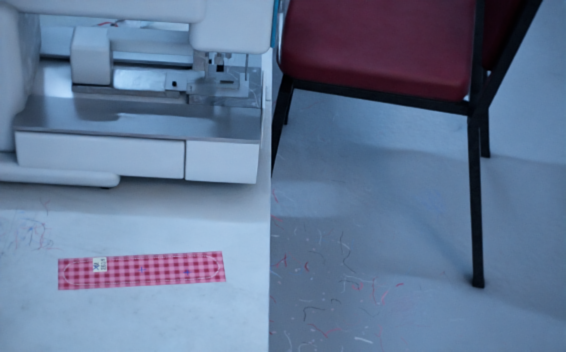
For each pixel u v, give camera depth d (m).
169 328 1.370
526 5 2.022
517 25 2.050
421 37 2.298
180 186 1.544
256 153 1.483
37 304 1.381
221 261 1.450
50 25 1.776
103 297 1.397
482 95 2.161
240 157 1.488
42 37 1.588
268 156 1.599
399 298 2.454
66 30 1.603
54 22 1.782
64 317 1.370
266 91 1.553
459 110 2.247
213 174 1.508
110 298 1.396
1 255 1.433
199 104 1.511
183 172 1.508
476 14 2.467
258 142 1.471
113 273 1.423
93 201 1.512
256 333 1.375
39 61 1.568
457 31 2.322
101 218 1.491
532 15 2.032
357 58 2.233
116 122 1.473
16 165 1.500
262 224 1.505
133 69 1.571
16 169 1.500
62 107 1.486
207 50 1.440
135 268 1.432
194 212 1.511
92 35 1.500
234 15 1.403
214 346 1.356
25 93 1.475
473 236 2.398
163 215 1.503
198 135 1.467
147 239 1.470
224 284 1.426
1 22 1.377
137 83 1.533
